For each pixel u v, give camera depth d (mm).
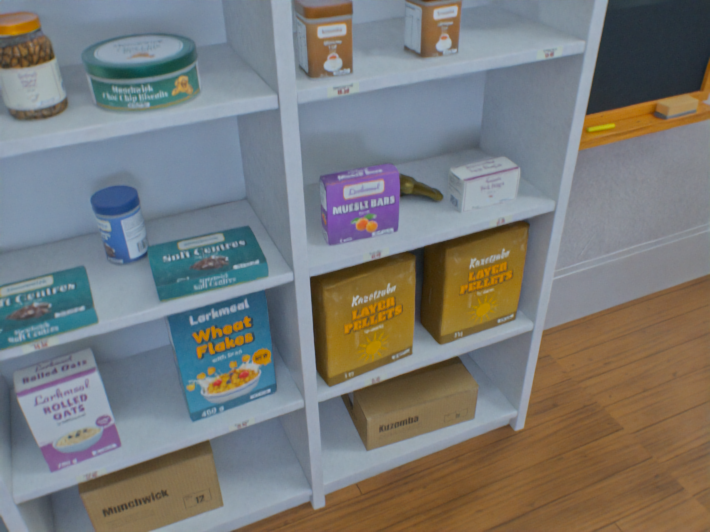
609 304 2253
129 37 1049
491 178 1358
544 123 1385
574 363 2046
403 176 1391
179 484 1465
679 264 2298
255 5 1018
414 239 1304
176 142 1318
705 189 2142
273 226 1278
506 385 1812
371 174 1243
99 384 1221
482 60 1147
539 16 1317
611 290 2214
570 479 1702
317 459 1540
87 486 1381
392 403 1653
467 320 1536
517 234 1466
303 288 1249
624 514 1616
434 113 1535
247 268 1179
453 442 1790
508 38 1236
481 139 1621
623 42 1655
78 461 1291
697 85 1847
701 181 2111
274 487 1605
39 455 1312
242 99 1011
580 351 2090
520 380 1737
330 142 1463
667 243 2203
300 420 1516
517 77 1430
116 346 1517
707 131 1992
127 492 1417
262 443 1715
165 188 1361
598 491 1671
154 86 956
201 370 1308
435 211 1389
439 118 1548
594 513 1620
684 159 2018
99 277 1220
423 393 1679
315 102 1396
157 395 1438
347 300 1332
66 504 1577
